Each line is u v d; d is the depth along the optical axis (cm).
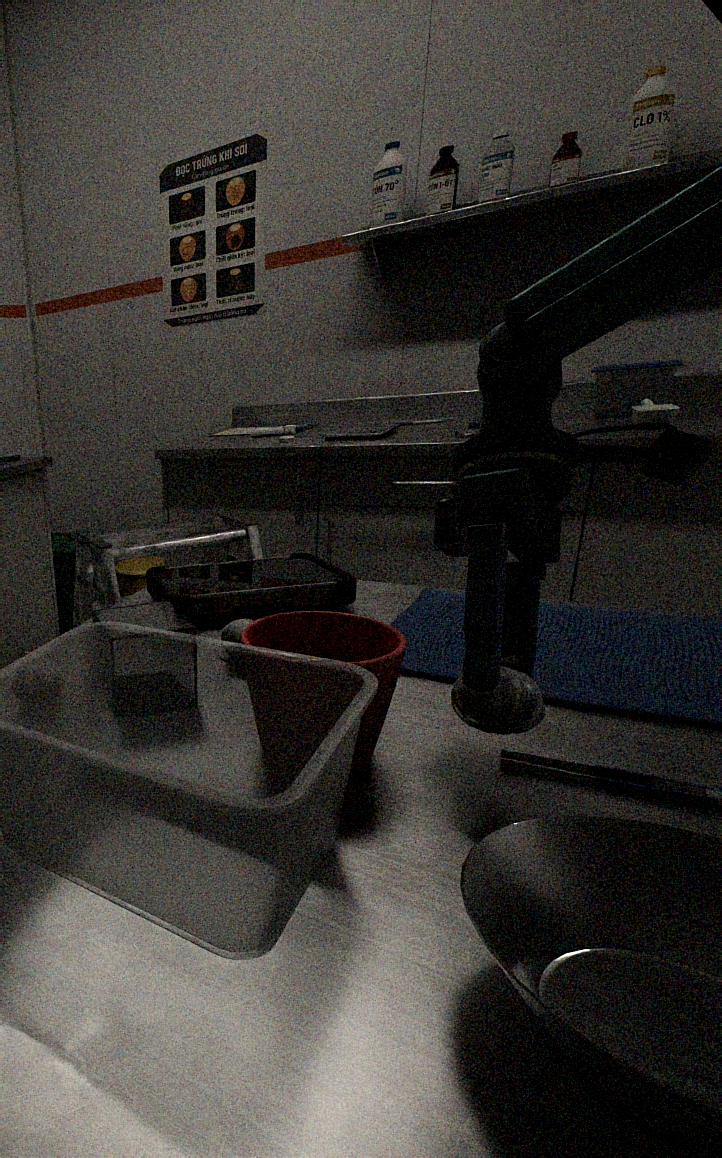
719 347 175.7
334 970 32.4
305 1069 28.1
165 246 263.9
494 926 29.8
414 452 170.4
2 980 34.0
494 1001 30.1
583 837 32.7
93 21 256.4
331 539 190.7
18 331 312.1
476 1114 25.8
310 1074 27.9
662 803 40.9
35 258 305.6
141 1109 27.3
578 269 41.9
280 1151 25.4
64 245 293.7
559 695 52.9
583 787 43.1
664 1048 26.9
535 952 31.0
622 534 151.8
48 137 283.1
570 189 170.0
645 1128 24.6
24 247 307.2
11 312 306.7
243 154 235.7
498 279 200.8
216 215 247.8
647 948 31.0
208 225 250.7
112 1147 26.1
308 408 241.3
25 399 322.3
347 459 185.1
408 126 203.9
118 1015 31.4
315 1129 25.9
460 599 74.2
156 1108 27.3
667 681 53.4
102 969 33.9
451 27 191.1
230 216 244.7
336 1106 26.6
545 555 45.6
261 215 237.8
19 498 230.4
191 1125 26.5
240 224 243.2
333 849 40.2
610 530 152.9
